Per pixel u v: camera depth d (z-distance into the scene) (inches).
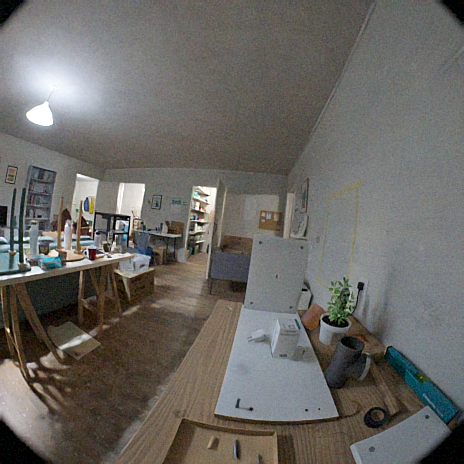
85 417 12.29
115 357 36.42
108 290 78.72
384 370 11.37
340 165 46.38
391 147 22.06
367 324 23.45
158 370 37.36
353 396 9.27
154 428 6.24
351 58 28.39
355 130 35.50
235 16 24.57
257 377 13.56
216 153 128.37
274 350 16.79
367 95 26.78
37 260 25.61
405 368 9.09
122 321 55.26
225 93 59.63
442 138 9.92
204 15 24.25
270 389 11.81
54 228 123.58
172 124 87.43
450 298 8.03
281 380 13.01
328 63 34.52
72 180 146.04
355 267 33.27
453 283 8.18
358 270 31.75
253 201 165.45
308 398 10.09
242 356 17.01
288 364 15.56
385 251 23.58
